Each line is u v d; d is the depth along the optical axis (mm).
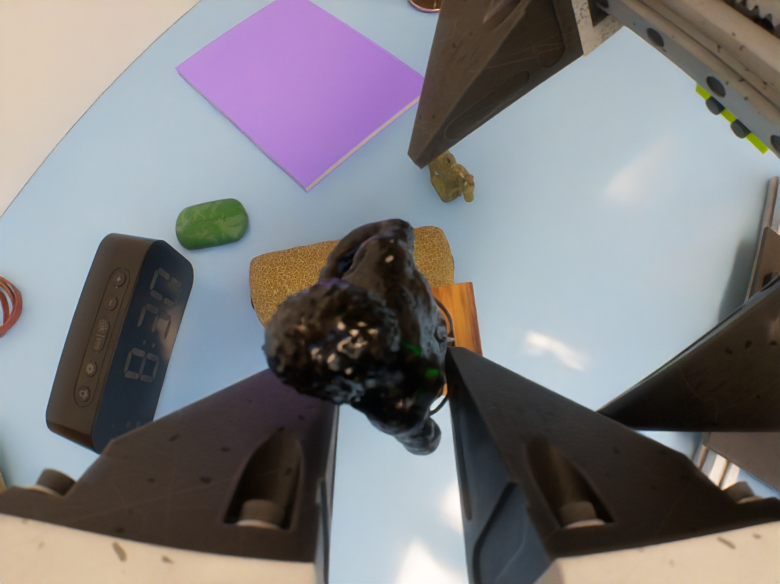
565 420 71
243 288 355
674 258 374
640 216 385
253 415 65
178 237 352
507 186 389
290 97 401
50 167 389
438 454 322
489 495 63
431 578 294
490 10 100
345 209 378
